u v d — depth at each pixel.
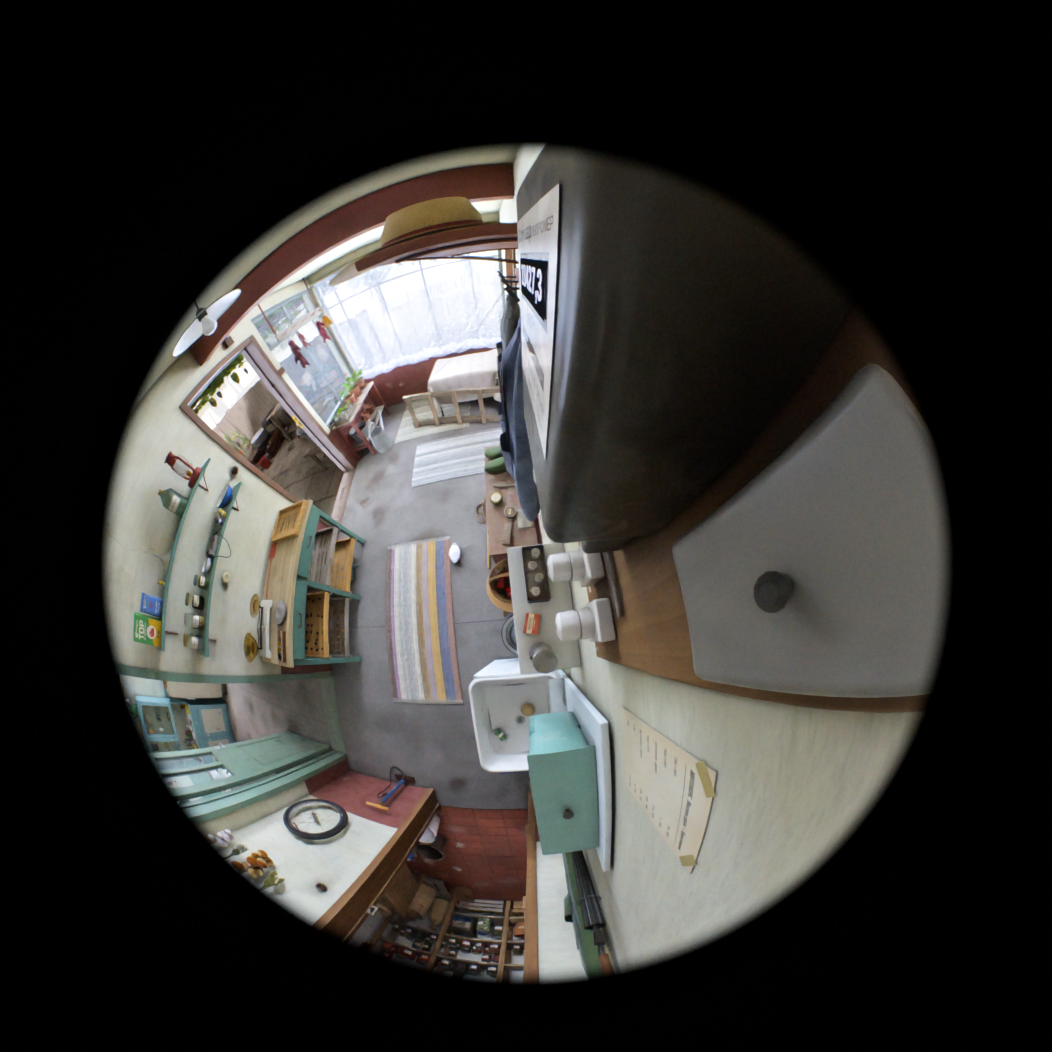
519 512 1.426
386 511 2.062
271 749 0.840
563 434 0.069
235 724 1.167
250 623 0.856
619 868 0.175
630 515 0.119
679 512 0.130
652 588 0.177
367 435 2.147
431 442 2.310
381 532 1.995
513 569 0.650
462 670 1.637
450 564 1.886
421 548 1.929
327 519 1.436
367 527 2.018
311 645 1.285
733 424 0.052
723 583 0.057
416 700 1.553
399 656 1.658
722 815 0.062
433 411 2.197
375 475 2.215
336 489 2.199
